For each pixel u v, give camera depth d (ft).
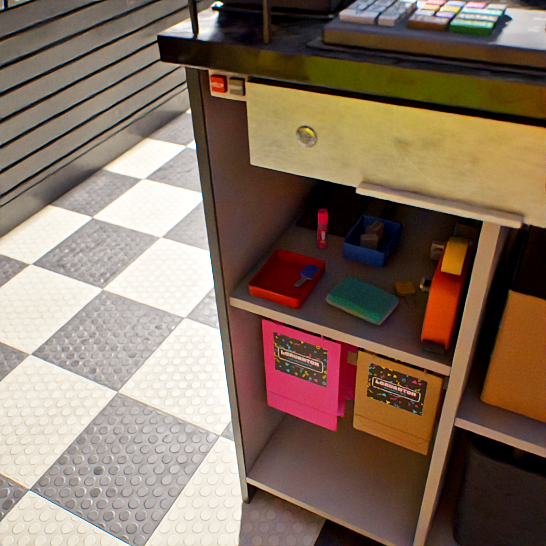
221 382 4.896
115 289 5.901
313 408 3.460
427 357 2.537
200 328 5.410
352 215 3.370
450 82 1.644
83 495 4.144
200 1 8.883
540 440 2.536
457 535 3.372
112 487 4.183
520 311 2.332
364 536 3.829
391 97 1.822
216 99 2.344
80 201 7.255
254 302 2.863
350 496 3.694
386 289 2.896
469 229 3.095
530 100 1.574
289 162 2.078
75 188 7.509
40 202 7.087
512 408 2.640
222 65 1.959
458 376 2.476
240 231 2.834
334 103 1.865
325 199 3.516
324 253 3.145
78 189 7.486
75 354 5.220
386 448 3.953
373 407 3.204
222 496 4.092
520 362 2.477
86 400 4.809
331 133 1.932
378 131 1.850
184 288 5.866
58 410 4.741
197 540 3.856
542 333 2.344
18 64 6.327
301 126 1.966
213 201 2.540
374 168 1.932
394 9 1.808
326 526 3.892
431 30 1.707
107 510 4.048
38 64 6.556
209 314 5.553
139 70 8.136
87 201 7.248
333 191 3.583
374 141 1.876
